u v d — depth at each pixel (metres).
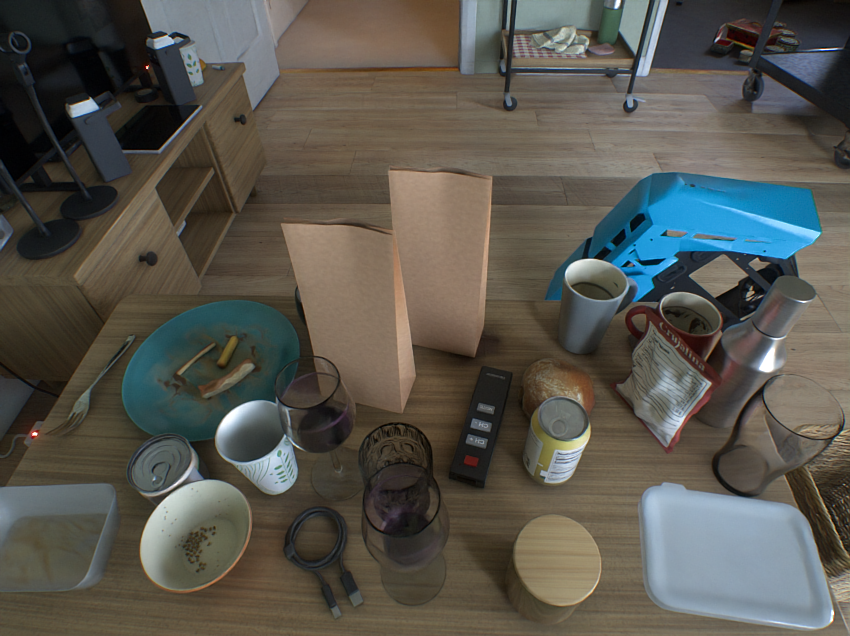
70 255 0.897
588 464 0.620
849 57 2.170
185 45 1.385
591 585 0.438
